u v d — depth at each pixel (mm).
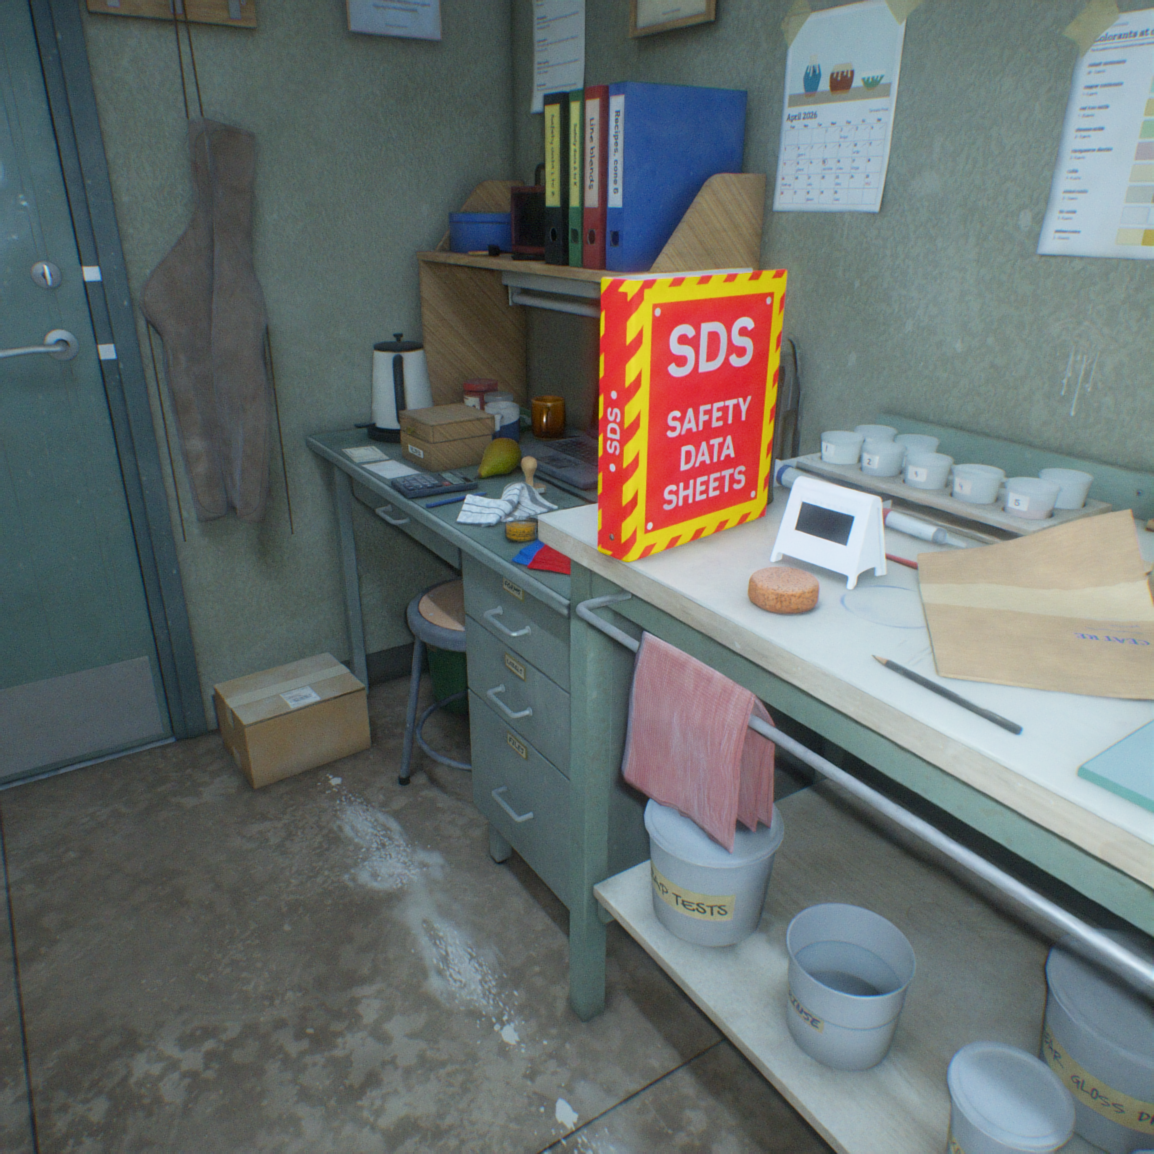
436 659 2399
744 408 1101
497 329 2386
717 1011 1204
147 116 1853
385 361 2108
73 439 1976
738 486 1139
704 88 1545
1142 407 1179
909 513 1191
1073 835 643
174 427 2078
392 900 1798
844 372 1572
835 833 1545
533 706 1529
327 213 2107
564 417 2179
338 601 2451
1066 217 1207
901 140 1388
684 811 955
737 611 921
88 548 2066
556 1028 1522
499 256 2013
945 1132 1049
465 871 1877
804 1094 1093
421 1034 1510
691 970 1268
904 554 1072
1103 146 1152
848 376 1567
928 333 1419
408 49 2086
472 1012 1551
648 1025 1528
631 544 1035
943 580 977
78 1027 1519
